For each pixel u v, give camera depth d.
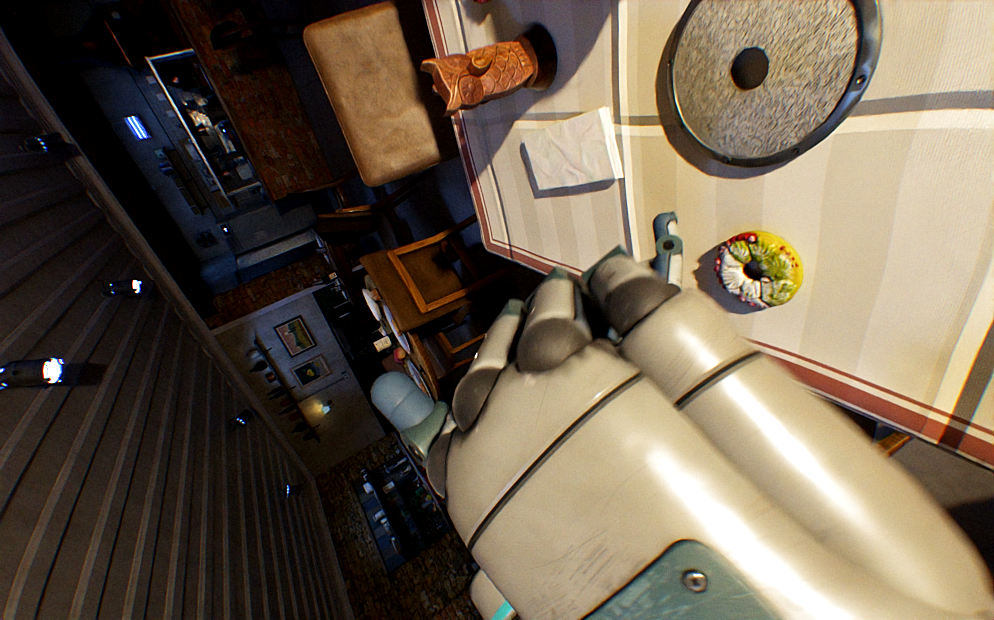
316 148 6.010
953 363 0.314
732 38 0.327
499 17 0.558
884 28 0.266
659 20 0.382
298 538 5.622
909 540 0.057
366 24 1.074
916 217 0.294
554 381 0.078
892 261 0.318
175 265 5.568
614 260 0.104
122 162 5.112
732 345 0.069
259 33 3.837
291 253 8.190
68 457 2.371
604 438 0.071
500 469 0.081
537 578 0.076
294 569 4.883
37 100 4.409
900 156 0.287
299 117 5.764
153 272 5.358
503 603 0.173
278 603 4.014
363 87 1.134
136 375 3.633
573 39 0.473
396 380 0.143
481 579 0.182
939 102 0.260
